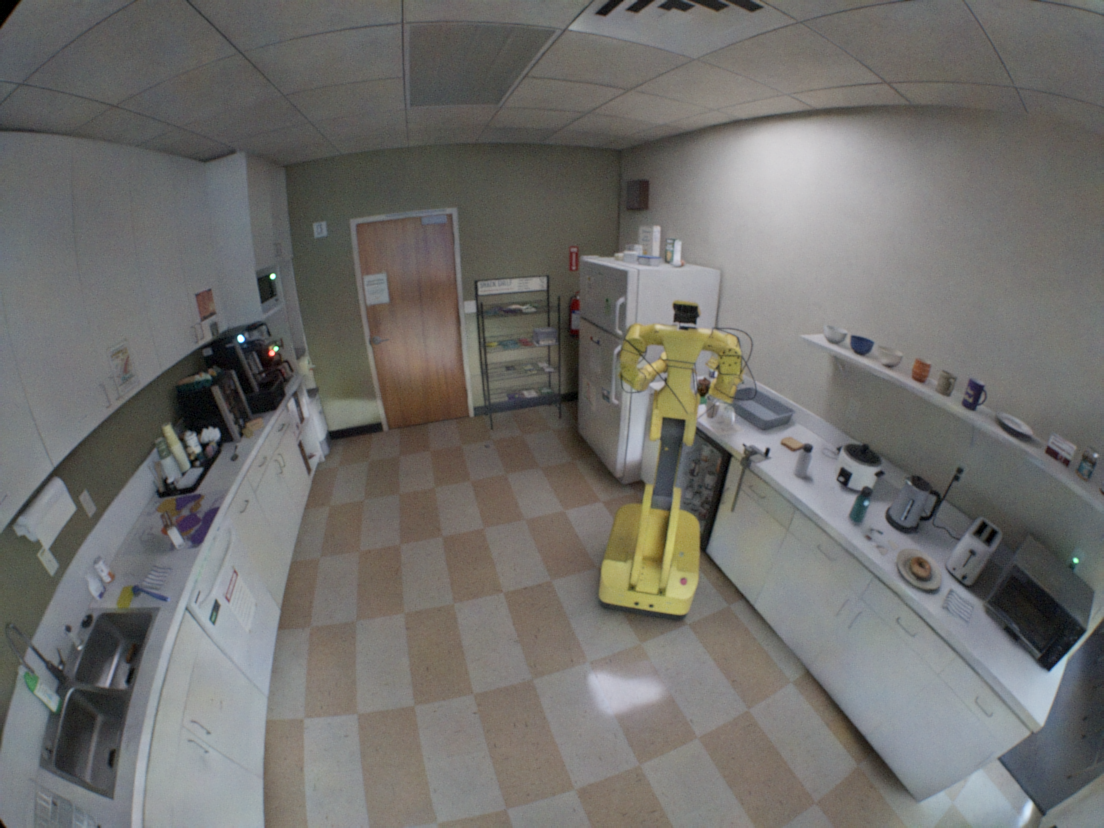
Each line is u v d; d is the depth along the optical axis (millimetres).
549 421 4236
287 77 1045
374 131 2242
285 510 2337
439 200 3246
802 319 2096
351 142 2405
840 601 1410
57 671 431
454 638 1973
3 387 385
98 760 383
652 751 1412
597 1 853
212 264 1974
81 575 795
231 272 2092
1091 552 576
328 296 3267
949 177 1010
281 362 2672
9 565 390
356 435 3954
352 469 3402
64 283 662
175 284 1540
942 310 1256
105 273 921
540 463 3532
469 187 3281
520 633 2024
